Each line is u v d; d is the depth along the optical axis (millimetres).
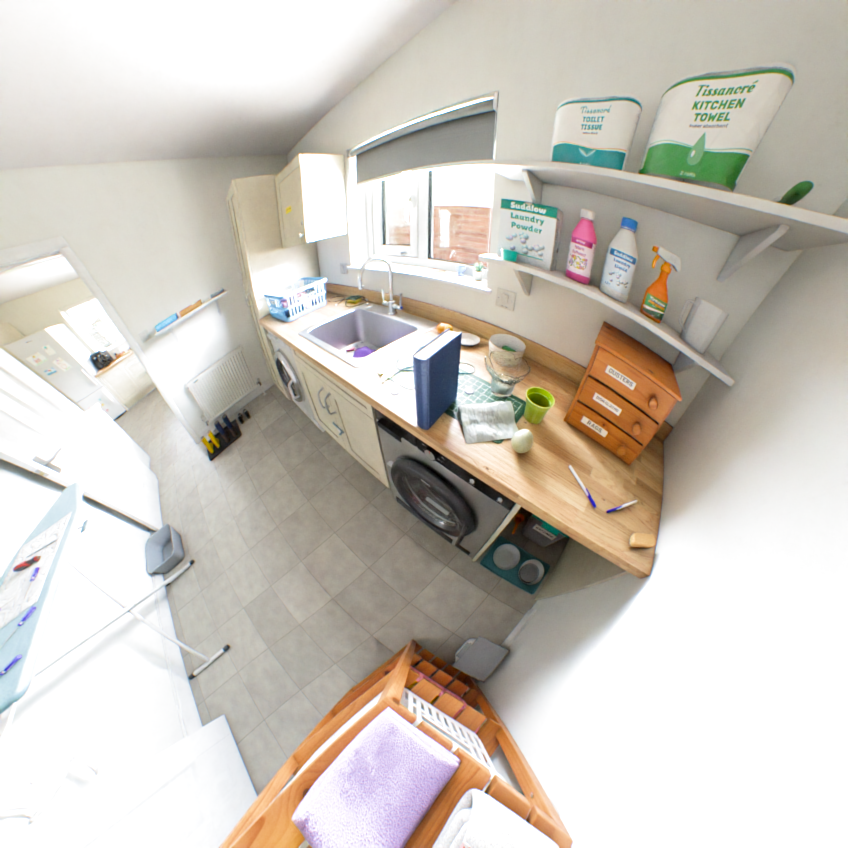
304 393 1622
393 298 1214
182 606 704
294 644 775
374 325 1363
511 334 979
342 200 997
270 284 1369
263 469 1602
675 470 491
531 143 373
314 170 722
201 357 1455
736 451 237
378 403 786
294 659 706
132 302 706
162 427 1846
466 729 263
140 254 610
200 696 401
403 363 930
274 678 592
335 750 130
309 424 1934
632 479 565
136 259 604
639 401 485
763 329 203
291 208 923
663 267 337
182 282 969
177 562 879
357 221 1169
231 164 702
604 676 228
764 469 158
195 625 656
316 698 564
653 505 489
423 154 623
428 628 951
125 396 1995
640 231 368
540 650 539
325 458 1708
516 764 154
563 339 841
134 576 577
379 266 1279
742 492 190
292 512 1393
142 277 691
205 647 588
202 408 1606
